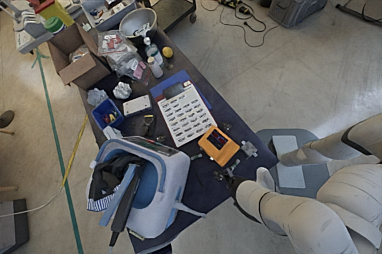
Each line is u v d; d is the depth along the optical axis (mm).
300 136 969
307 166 904
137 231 382
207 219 1172
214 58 1700
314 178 877
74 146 1671
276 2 1586
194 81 748
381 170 220
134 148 407
